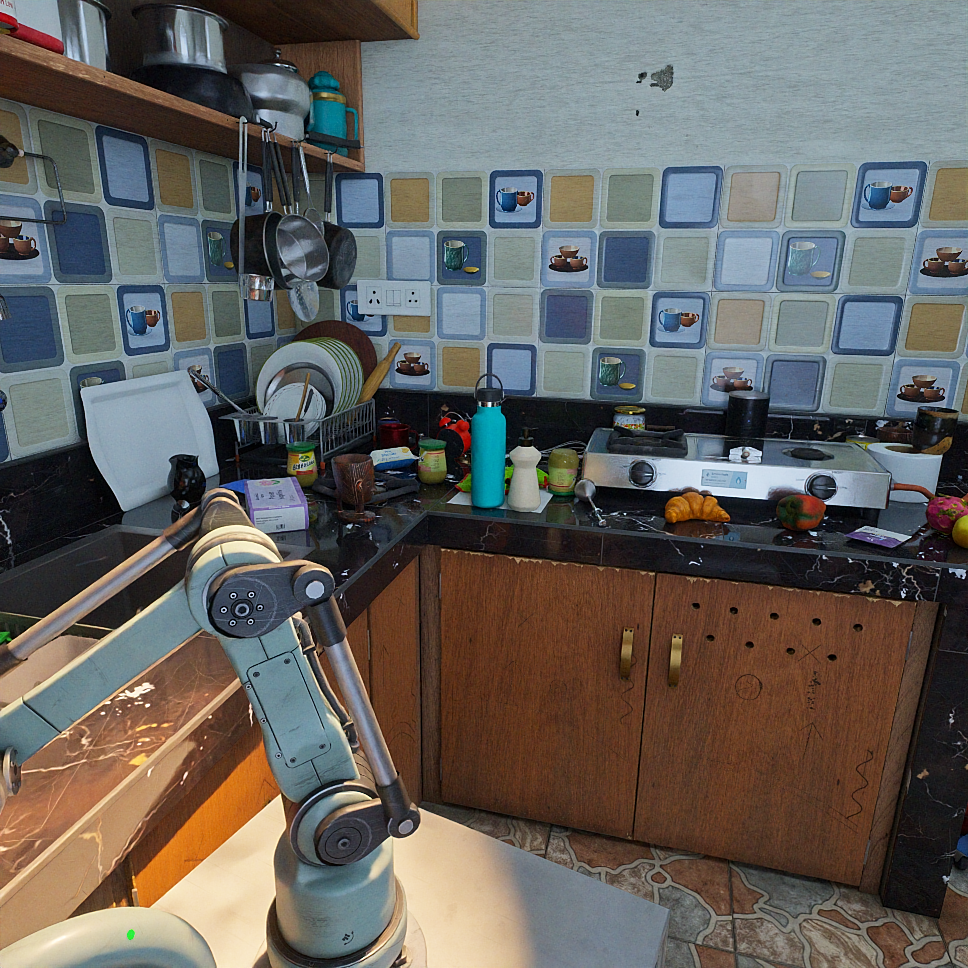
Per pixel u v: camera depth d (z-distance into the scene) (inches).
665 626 57.72
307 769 19.94
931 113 65.06
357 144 74.58
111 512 57.74
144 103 48.60
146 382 62.11
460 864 29.45
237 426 69.86
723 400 76.24
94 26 45.54
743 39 67.16
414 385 84.72
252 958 25.32
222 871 28.94
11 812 25.88
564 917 27.11
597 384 79.21
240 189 57.24
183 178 65.41
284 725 19.46
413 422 85.39
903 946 55.31
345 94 76.79
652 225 73.28
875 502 57.96
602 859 62.91
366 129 78.25
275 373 76.50
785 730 57.53
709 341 74.93
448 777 67.47
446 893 28.07
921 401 71.44
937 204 66.65
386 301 82.41
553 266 76.94
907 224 67.63
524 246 77.13
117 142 57.67
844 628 54.08
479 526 58.43
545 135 73.79
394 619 56.53
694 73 68.91
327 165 69.86
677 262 73.67
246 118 57.33
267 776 39.58
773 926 56.75
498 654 62.41
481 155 75.93
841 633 54.24
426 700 66.08
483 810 68.39
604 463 62.60
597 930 26.60
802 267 70.88
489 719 64.51
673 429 71.64
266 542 18.60
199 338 69.52
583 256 75.87
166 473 63.70
